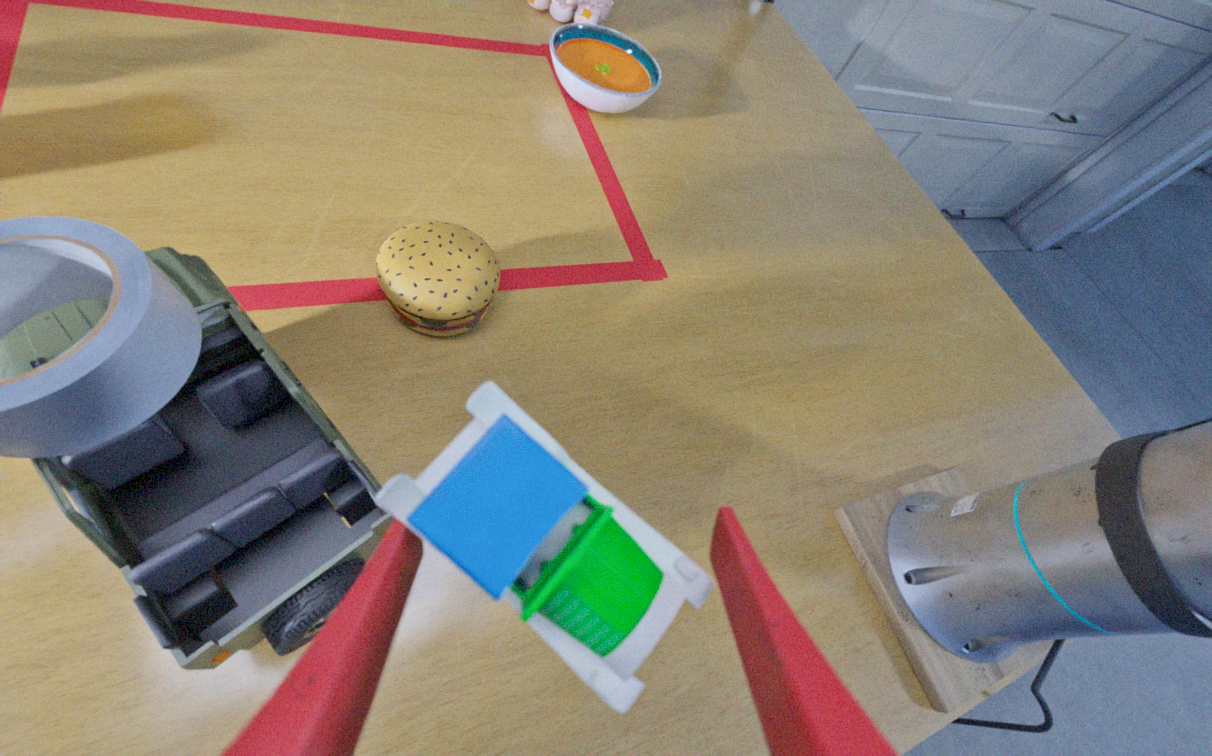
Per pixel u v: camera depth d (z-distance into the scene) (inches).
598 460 18.54
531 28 31.97
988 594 16.31
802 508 19.98
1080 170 99.64
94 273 10.22
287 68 24.07
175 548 9.94
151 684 12.28
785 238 28.51
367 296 19.21
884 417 23.73
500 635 14.88
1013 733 54.45
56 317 12.02
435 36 28.66
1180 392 98.41
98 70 20.91
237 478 12.93
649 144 29.32
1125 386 94.02
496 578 3.74
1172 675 64.20
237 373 11.97
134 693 12.12
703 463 19.73
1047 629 15.55
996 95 76.58
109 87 20.64
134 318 8.89
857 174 34.43
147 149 19.70
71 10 22.10
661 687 15.40
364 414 16.97
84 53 21.14
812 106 37.60
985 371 27.63
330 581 11.08
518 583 4.98
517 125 26.80
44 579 12.68
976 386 26.77
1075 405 28.39
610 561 4.55
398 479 4.47
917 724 17.03
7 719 11.35
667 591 4.67
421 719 13.40
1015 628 16.25
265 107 22.47
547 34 32.15
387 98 25.00
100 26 22.11
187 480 12.60
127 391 9.09
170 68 22.05
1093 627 14.51
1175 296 118.94
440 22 29.50
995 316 30.57
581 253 23.48
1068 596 14.38
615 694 4.60
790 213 29.88
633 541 4.84
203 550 10.46
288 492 11.24
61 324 11.95
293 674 3.24
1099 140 95.51
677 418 20.43
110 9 22.76
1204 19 74.62
